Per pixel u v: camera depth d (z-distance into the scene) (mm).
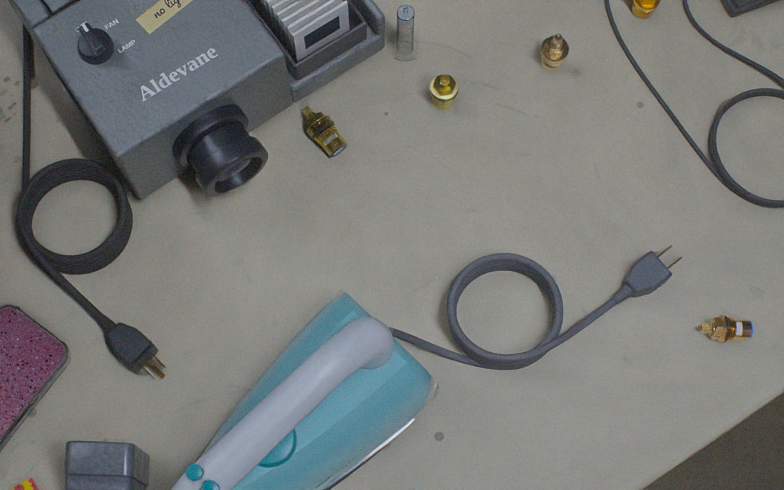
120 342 1044
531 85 1138
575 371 1064
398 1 1162
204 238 1098
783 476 1771
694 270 1089
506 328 1075
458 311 1079
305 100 1134
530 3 1161
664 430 1050
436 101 1115
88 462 967
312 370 918
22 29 1155
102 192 1110
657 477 1043
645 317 1077
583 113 1130
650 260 1072
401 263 1091
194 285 1086
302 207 1105
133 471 971
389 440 1041
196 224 1101
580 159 1118
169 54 1021
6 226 1101
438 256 1093
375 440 1010
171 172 1084
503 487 1037
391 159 1118
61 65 1019
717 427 1050
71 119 1129
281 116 1129
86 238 1098
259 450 909
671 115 1125
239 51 1022
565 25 1155
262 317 1078
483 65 1143
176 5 1033
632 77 1140
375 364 977
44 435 1049
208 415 1054
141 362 1050
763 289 1084
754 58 1146
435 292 1084
